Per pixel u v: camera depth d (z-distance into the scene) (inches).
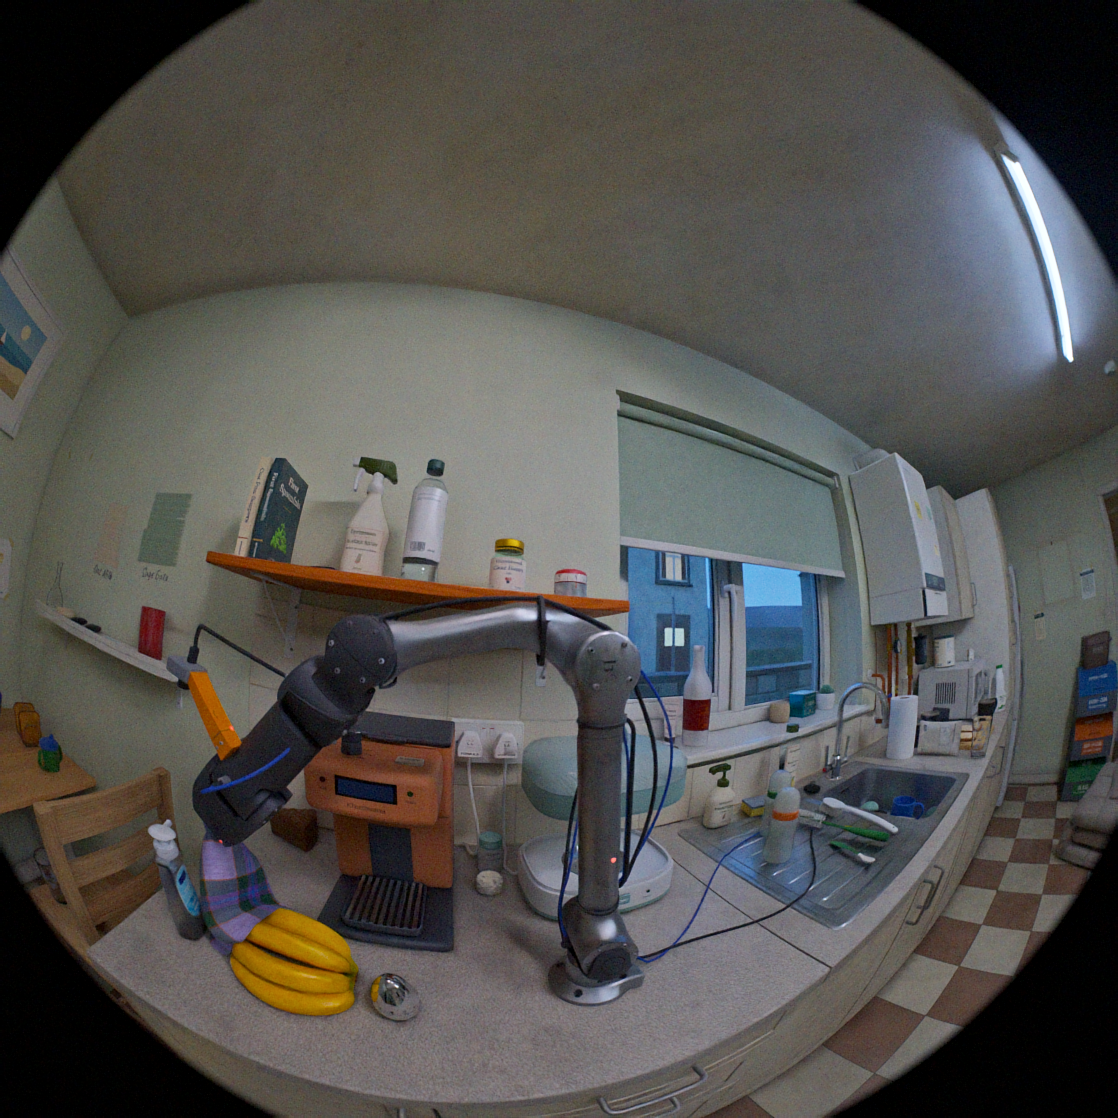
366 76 8.06
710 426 43.64
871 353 35.35
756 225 23.89
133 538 19.95
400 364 32.47
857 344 34.96
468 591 20.80
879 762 30.29
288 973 4.34
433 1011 6.01
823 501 49.17
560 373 37.22
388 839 15.89
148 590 19.84
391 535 28.49
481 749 24.11
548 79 11.62
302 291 31.45
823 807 23.34
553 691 28.66
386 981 6.03
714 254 29.26
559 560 31.90
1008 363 19.69
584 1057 3.93
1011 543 46.15
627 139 17.57
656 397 40.20
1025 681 33.05
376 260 31.12
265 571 17.56
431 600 23.17
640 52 7.85
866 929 6.69
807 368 43.18
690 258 30.59
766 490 44.97
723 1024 4.51
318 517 27.01
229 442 25.59
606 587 32.46
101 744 12.66
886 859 12.09
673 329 42.16
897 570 39.41
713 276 32.35
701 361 45.02
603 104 14.04
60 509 14.83
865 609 43.83
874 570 43.94
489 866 19.69
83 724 11.86
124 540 19.41
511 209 26.45
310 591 25.48
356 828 15.69
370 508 23.71
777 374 46.34
